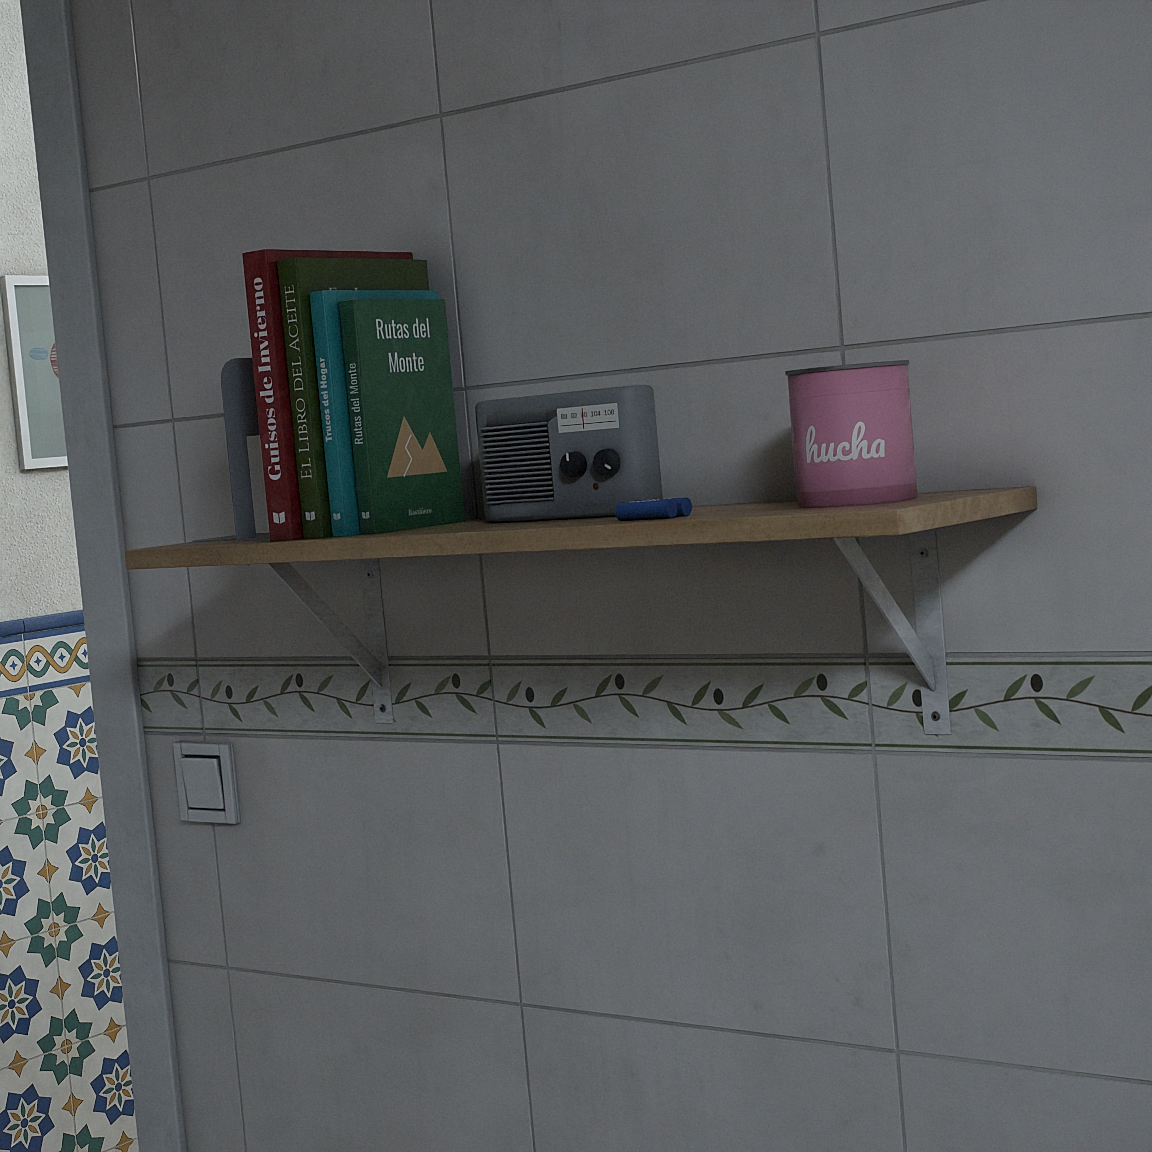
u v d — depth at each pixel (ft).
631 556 6.076
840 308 5.577
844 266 5.551
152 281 7.180
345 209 6.607
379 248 6.538
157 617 7.348
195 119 6.970
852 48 5.468
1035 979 5.437
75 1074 11.686
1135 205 5.054
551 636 6.287
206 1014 7.417
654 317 5.937
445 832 6.633
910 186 5.410
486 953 6.583
